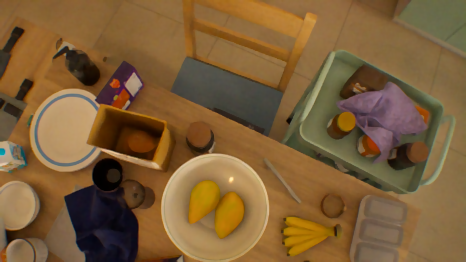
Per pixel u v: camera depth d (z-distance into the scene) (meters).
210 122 0.991
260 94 1.311
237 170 0.905
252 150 0.975
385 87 1.017
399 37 1.888
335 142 1.074
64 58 1.030
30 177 0.946
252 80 1.359
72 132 0.960
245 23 1.885
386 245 0.862
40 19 1.880
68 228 0.916
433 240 1.636
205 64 1.337
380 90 0.942
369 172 0.986
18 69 1.329
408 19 1.763
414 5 1.652
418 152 0.924
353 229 0.929
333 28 1.889
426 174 1.712
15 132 0.975
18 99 1.292
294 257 0.911
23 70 1.328
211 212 0.929
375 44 1.873
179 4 1.907
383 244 0.862
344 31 1.887
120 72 0.883
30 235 0.909
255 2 0.963
